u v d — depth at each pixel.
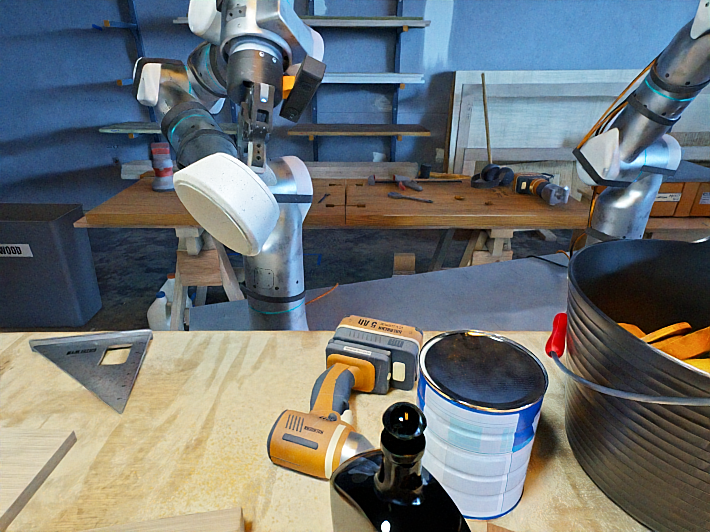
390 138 4.022
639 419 0.421
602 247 0.586
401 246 3.551
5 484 0.498
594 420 0.481
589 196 2.287
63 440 0.551
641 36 3.704
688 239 1.899
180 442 0.569
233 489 0.509
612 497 0.491
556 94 3.457
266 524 0.473
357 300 1.213
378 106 3.905
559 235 3.785
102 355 0.716
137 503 0.495
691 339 0.512
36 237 2.242
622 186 1.120
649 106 0.961
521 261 1.447
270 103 0.548
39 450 0.538
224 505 0.492
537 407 0.432
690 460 0.398
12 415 0.613
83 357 0.708
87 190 4.204
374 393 0.651
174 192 2.003
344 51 3.718
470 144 3.880
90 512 0.487
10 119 3.932
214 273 1.947
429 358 0.483
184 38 3.670
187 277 1.952
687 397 0.360
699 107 3.804
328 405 0.561
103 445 0.566
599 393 0.459
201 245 1.907
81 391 0.654
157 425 0.595
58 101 3.871
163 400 0.637
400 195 1.943
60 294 2.396
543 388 0.442
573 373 0.469
